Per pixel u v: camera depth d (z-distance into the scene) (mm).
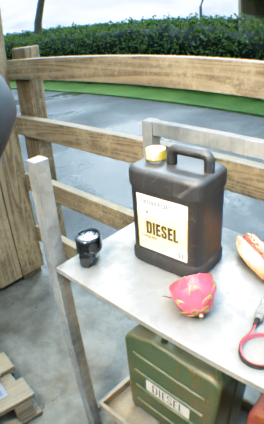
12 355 1575
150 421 1147
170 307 737
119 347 1604
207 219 754
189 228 752
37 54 1536
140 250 872
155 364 989
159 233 810
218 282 795
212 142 883
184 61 943
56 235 859
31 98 1589
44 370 1498
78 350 1036
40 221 841
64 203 1647
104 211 1457
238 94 876
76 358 1040
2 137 60
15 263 1981
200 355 625
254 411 783
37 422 1265
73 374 1477
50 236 846
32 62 1415
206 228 762
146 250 861
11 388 1250
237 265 843
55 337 1674
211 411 882
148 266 866
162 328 687
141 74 1063
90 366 1514
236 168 967
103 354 1572
